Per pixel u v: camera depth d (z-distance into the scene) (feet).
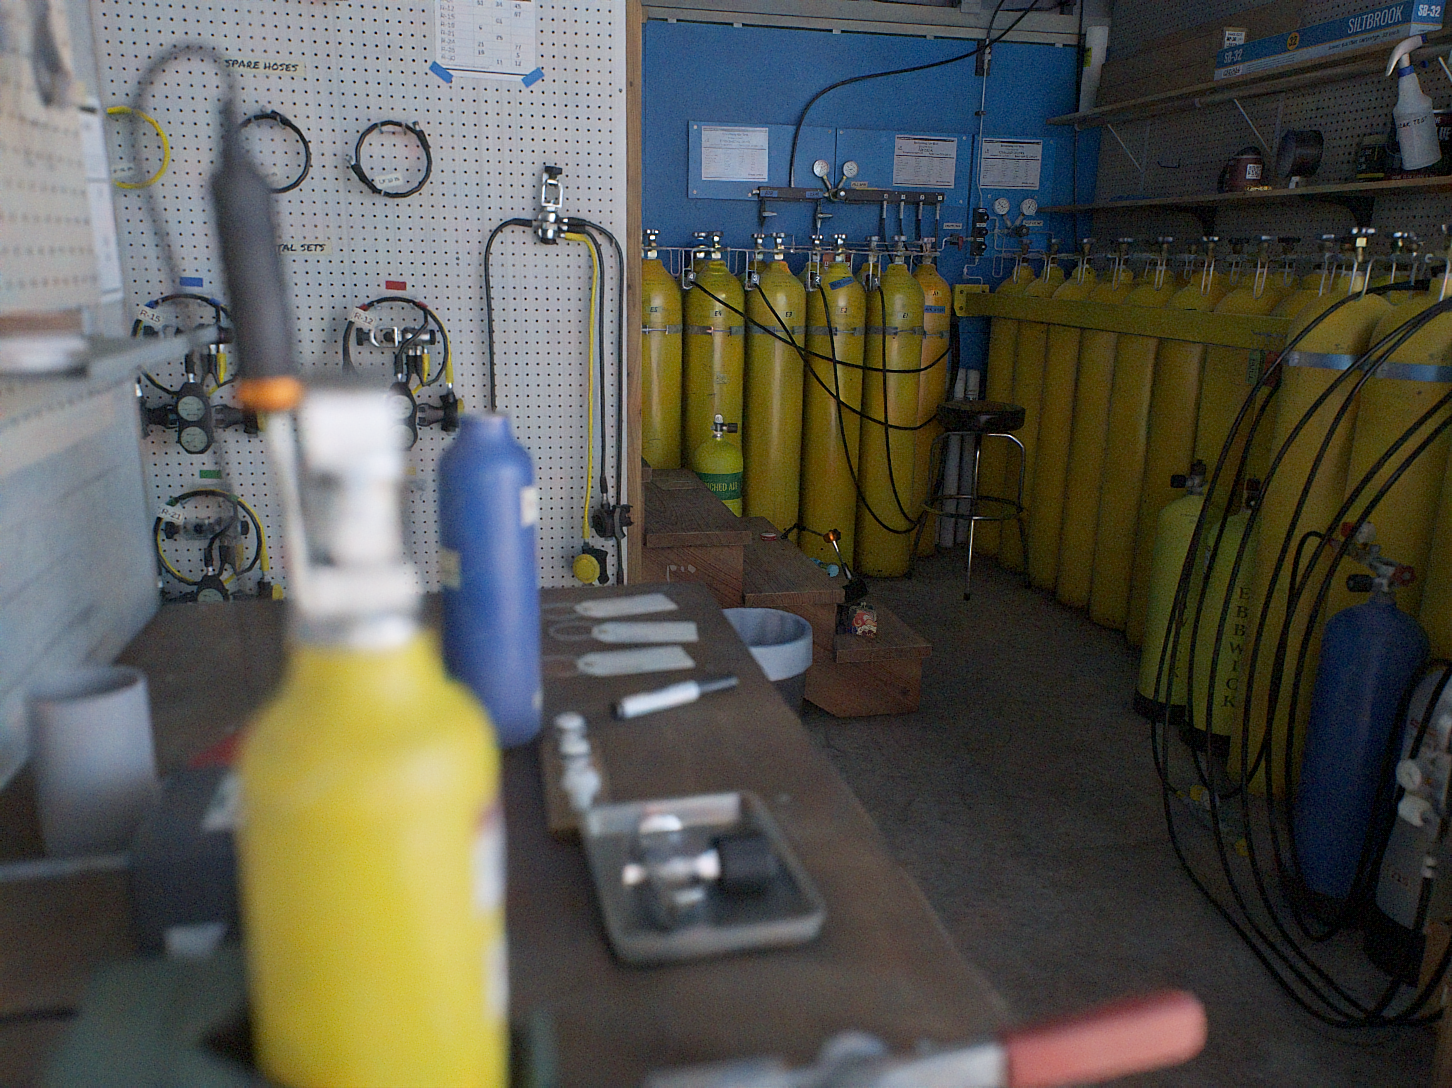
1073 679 11.823
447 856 1.183
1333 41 10.875
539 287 8.739
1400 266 9.493
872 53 15.505
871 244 15.553
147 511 4.237
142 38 7.777
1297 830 7.676
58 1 3.285
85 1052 1.248
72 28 3.644
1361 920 7.458
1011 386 15.915
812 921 2.257
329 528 1.119
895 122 15.803
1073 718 10.815
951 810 8.960
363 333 8.278
